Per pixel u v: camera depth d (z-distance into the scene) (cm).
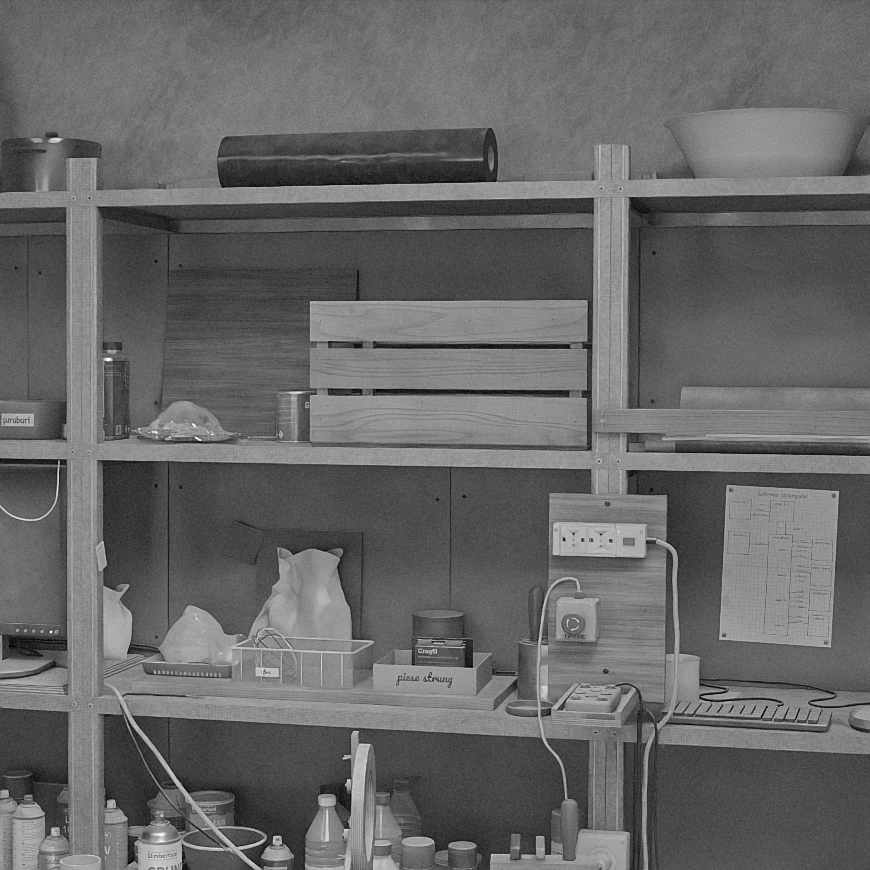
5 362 368.8
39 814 342.2
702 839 338.9
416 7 348.9
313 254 352.5
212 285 355.9
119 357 339.1
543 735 301.5
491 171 312.7
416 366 309.9
